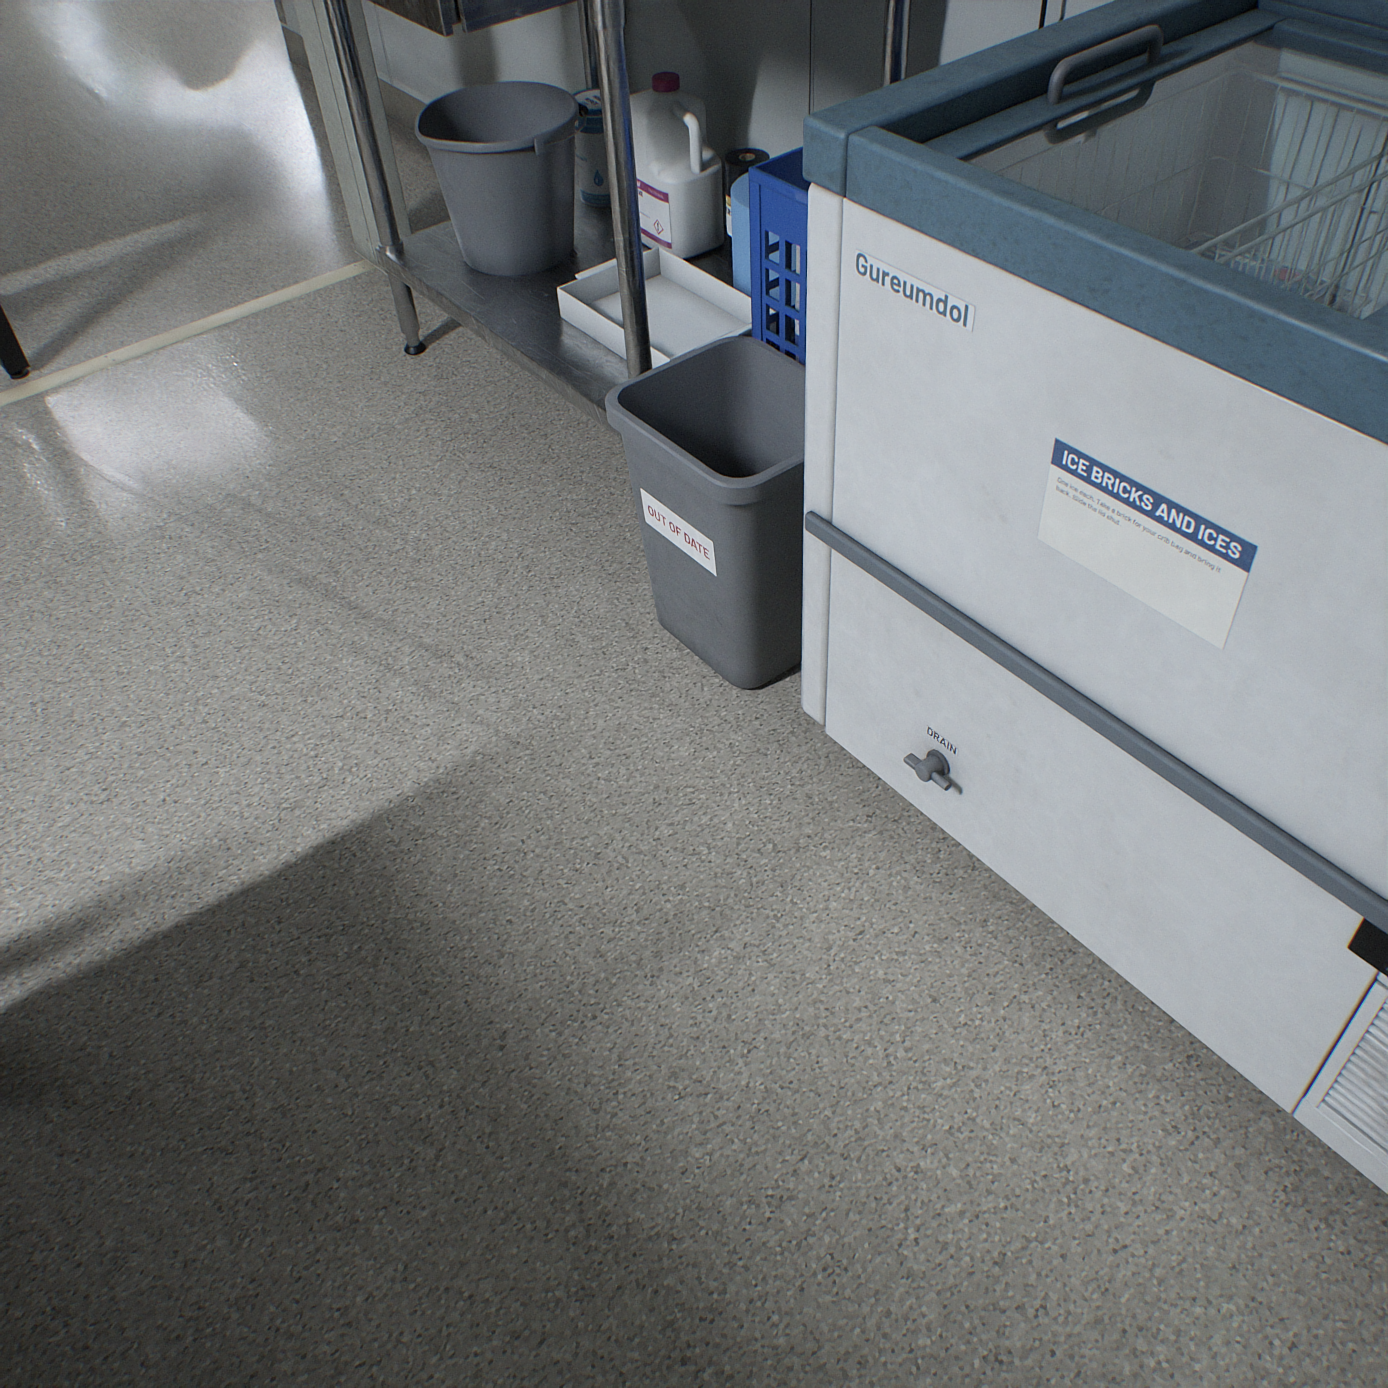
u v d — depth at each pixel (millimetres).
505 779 1748
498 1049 1456
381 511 2200
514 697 1860
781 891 1592
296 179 3219
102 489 2291
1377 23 1307
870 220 1149
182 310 2756
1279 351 880
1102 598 1140
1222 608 1034
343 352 2593
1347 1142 1224
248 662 1943
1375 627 928
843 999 1479
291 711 1863
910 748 1523
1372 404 844
